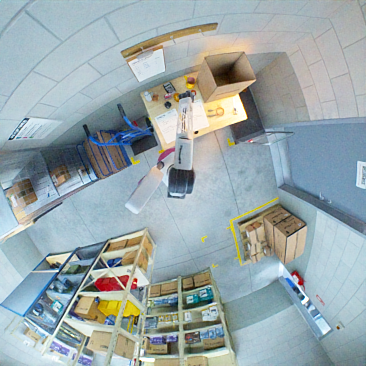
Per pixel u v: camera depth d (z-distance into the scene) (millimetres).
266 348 1515
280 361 1109
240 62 847
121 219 2536
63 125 1033
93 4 224
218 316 1953
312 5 268
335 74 554
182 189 676
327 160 1153
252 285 3118
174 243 2661
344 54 393
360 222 734
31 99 488
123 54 578
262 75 1517
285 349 1277
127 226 2573
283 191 2189
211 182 2349
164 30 507
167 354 1408
